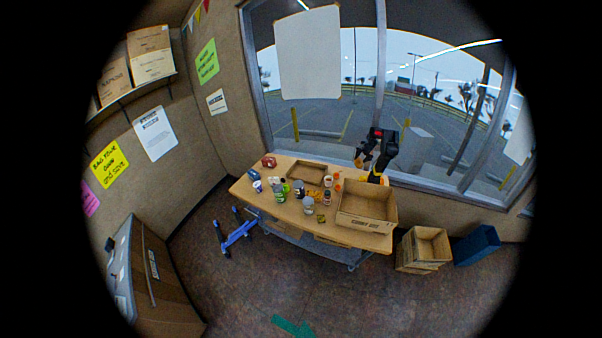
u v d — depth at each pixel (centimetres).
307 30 55.7
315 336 57.6
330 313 74.1
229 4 38.0
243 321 64.3
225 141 168.9
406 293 70.0
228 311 69.0
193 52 79.5
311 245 111.1
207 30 57.3
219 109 128.7
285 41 65.4
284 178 97.5
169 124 107.7
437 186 77.1
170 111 103.1
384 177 87.3
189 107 132.3
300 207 74.9
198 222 157.2
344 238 56.9
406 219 108.9
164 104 89.9
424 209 90.2
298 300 86.3
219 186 227.9
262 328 61.9
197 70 98.2
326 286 95.5
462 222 69.0
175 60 75.8
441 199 74.5
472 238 51.9
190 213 164.4
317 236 105.8
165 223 114.0
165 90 83.2
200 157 176.3
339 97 81.4
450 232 84.7
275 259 120.9
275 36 64.0
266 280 101.9
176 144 127.2
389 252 46.9
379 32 38.8
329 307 78.8
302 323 68.2
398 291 74.7
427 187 81.7
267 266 114.3
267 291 92.7
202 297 72.5
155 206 98.5
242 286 93.9
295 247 131.8
